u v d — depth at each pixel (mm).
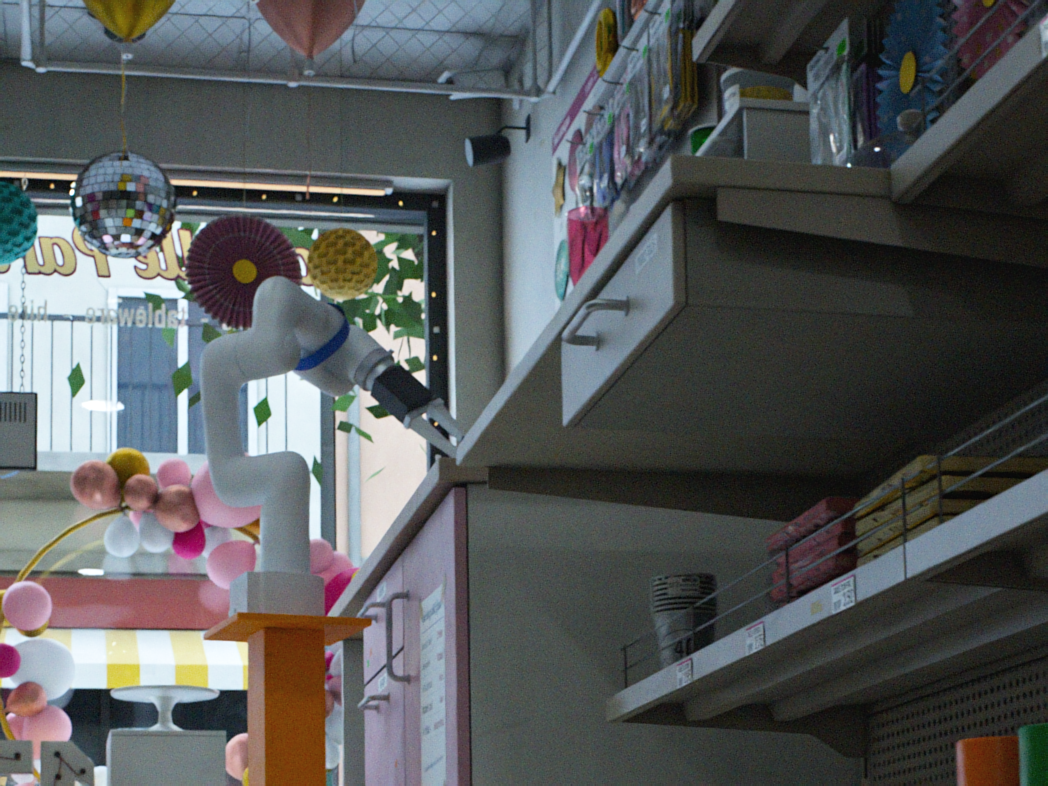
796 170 1748
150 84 5335
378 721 3558
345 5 4469
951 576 1735
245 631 3356
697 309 1763
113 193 4846
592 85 4490
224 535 5253
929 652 2237
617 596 2894
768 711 2748
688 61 3611
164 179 4920
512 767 2844
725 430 2166
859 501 1972
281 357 3356
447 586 2904
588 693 2874
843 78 2614
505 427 2506
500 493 2874
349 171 5420
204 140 5351
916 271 1794
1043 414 2261
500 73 5242
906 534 1778
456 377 5429
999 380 1991
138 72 4633
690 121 3740
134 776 4755
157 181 4894
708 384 1993
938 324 1812
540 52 5033
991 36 2230
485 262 5471
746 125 3007
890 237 1763
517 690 2855
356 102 5440
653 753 2885
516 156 5308
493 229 5484
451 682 2873
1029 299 1813
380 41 5213
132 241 4908
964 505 1803
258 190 5475
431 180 5475
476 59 5333
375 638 3595
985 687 2409
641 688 2541
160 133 5330
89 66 4609
